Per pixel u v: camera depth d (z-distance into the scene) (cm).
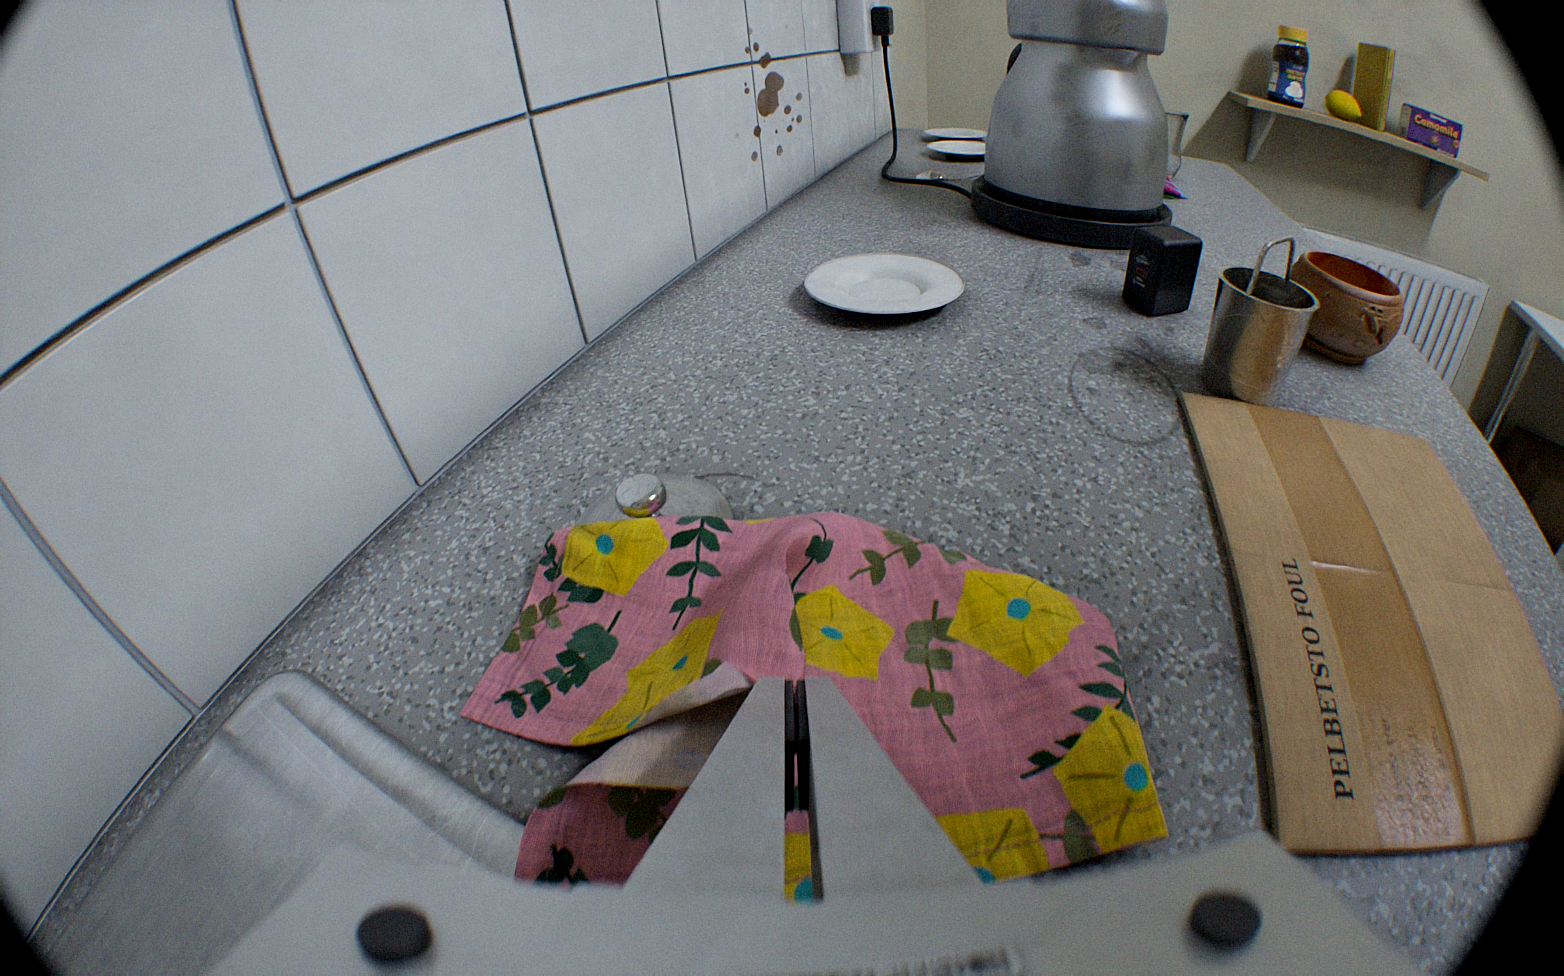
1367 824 10.8
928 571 20.6
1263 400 26.4
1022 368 32.1
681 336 39.2
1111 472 24.7
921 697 17.1
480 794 16.5
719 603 19.8
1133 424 27.2
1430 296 85.9
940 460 26.7
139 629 15.9
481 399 31.5
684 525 22.6
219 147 15.9
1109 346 33.3
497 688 19.4
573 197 34.5
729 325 39.7
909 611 19.7
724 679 15.2
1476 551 16.4
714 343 37.8
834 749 10.7
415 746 17.8
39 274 11.0
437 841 15.0
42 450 12.1
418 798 16.0
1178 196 59.8
